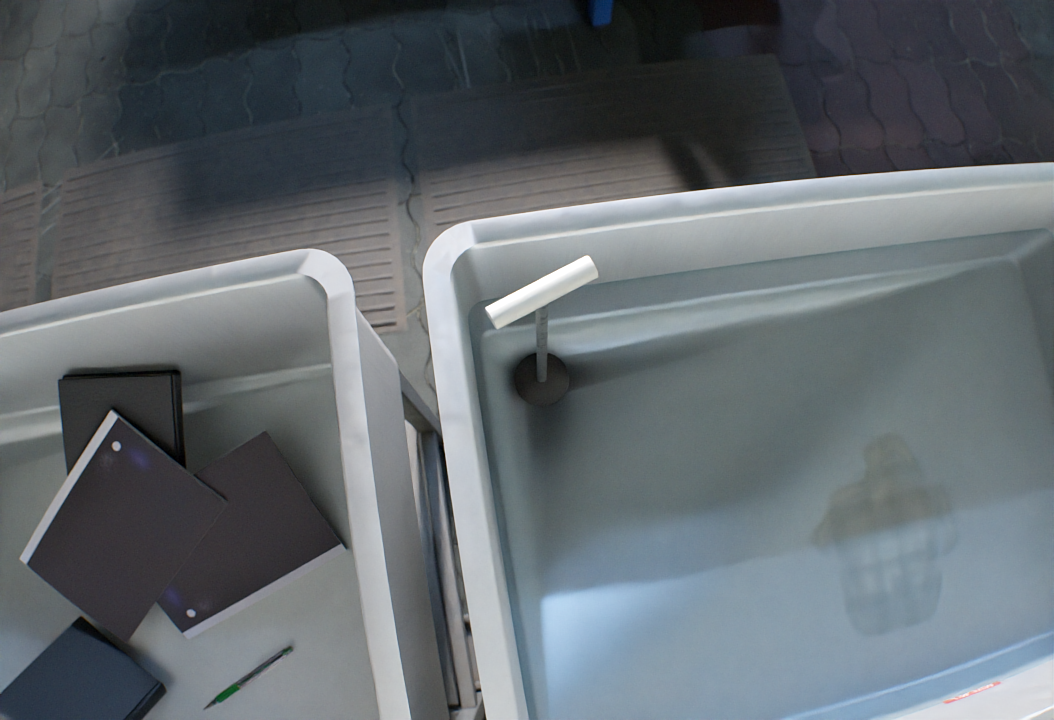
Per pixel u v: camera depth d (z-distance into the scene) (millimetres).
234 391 892
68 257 1538
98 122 1622
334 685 815
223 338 750
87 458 756
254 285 633
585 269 561
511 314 555
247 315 698
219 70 1646
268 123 1608
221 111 1619
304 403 889
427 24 1665
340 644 827
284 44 1659
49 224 1563
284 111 1616
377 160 1581
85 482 757
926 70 1649
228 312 682
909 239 772
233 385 894
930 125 1613
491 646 565
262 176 1574
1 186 1590
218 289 631
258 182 1571
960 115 1622
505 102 1609
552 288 559
